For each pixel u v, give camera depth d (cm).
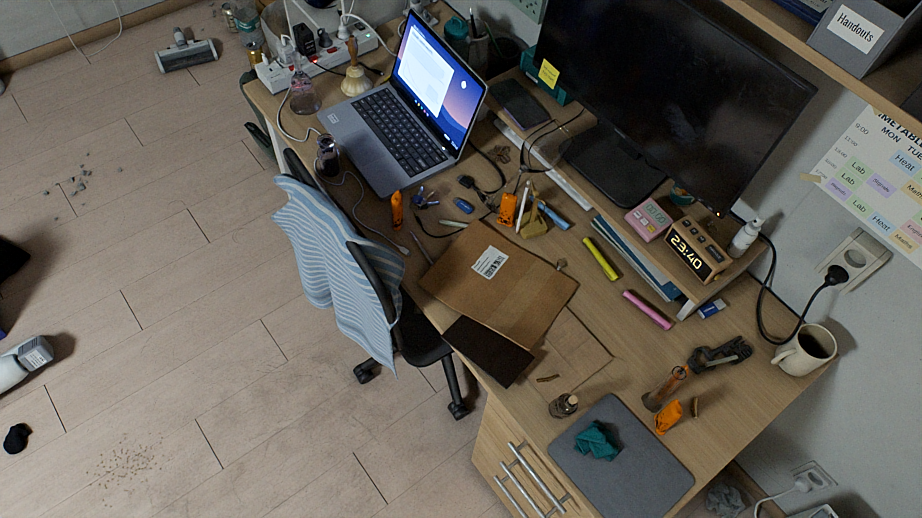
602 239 142.7
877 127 101.6
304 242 137.6
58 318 203.0
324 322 207.7
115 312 205.3
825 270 120.1
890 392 126.9
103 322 203.2
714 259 121.2
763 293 137.7
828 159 111.5
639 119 124.0
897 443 132.2
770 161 121.9
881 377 126.8
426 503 179.9
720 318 133.8
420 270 135.7
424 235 140.5
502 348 124.4
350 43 150.8
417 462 185.8
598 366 125.9
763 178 125.3
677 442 119.2
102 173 234.3
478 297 131.9
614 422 120.1
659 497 113.3
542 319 130.2
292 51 158.1
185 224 224.6
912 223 105.1
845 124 105.9
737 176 112.8
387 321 126.6
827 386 140.2
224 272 215.4
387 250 124.0
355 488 180.9
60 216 223.4
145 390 192.4
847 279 118.5
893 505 142.4
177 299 209.0
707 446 119.1
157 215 226.0
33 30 253.4
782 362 126.5
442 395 197.0
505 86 150.6
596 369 125.5
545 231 141.8
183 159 240.0
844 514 157.9
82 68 262.0
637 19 113.0
